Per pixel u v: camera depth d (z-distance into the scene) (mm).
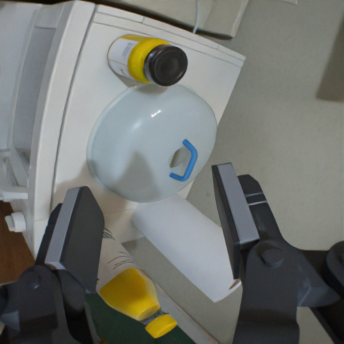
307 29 440
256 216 73
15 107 432
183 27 684
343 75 409
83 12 244
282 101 518
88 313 72
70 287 68
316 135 474
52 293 57
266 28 509
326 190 469
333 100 436
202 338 727
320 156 473
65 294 64
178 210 477
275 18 486
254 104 568
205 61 403
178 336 843
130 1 441
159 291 853
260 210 75
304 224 508
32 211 373
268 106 544
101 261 365
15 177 451
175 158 500
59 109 304
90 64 292
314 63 449
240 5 505
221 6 542
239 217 69
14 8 352
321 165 473
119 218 498
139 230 564
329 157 459
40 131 307
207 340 705
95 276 84
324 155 467
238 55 441
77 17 244
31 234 403
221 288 377
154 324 306
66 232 76
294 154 515
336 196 454
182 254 431
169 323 308
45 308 53
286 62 494
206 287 397
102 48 288
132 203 497
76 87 300
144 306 324
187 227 449
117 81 331
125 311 325
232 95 606
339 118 433
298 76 481
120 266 355
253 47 544
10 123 462
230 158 632
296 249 61
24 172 388
